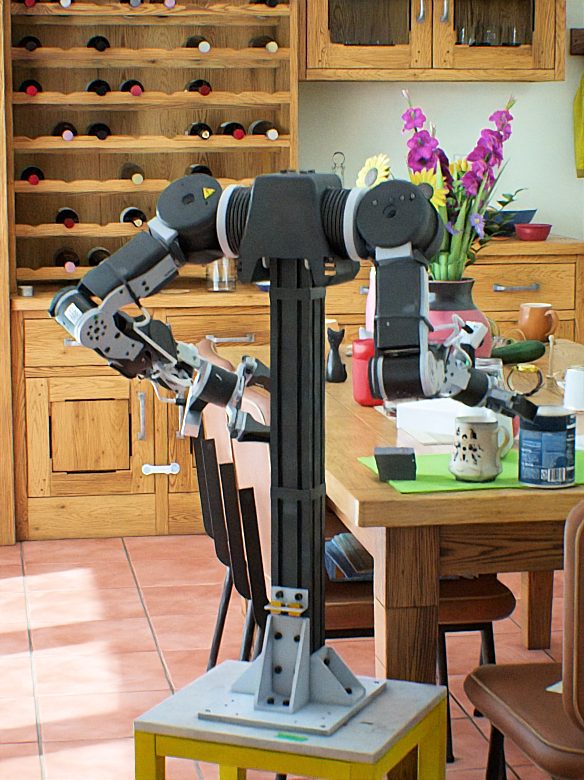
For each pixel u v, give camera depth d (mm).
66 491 5771
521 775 3727
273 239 2568
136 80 6057
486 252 5796
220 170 6146
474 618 3309
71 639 4696
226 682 2796
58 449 5756
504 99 6368
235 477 3739
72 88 6027
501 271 5835
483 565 2842
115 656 4549
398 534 2800
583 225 6481
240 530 3566
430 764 2766
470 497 2753
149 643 4660
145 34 6040
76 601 5059
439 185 3646
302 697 2647
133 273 2604
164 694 4252
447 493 2773
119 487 5796
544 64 6034
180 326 5753
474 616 3306
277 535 2656
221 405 2797
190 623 4841
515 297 5855
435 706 2737
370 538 2967
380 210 2515
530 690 2759
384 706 2682
